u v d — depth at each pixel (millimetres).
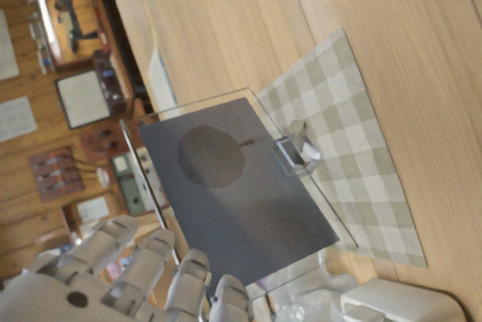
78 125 2921
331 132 260
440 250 201
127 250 2974
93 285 103
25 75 2893
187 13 464
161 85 757
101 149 2859
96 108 2990
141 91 2520
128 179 2757
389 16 182
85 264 118
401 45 182
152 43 708
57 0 2585
